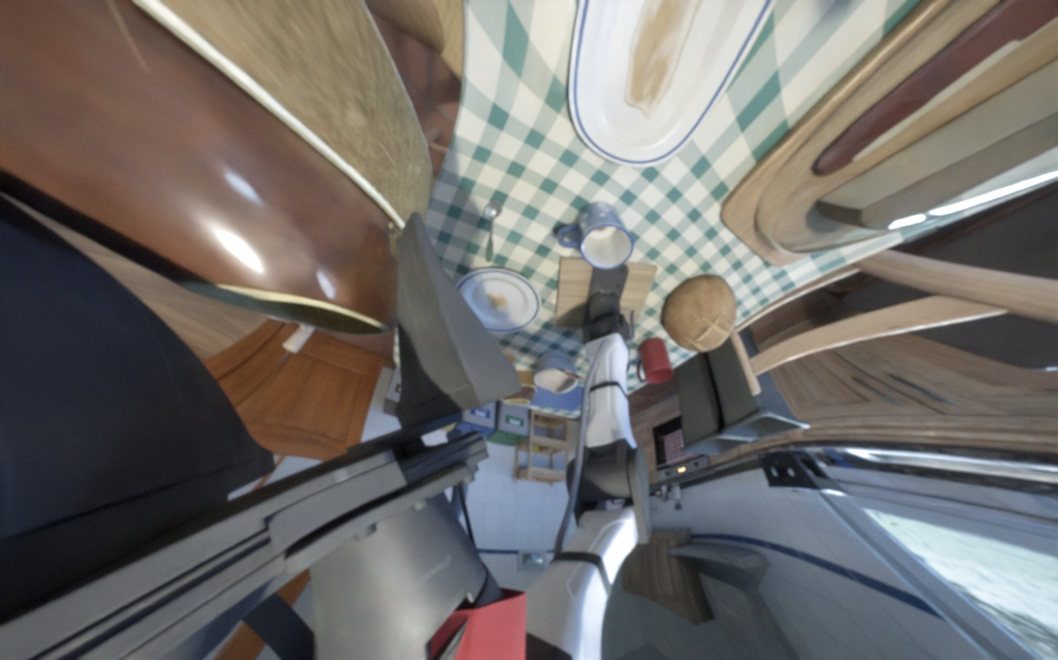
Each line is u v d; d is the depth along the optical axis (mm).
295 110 53
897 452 1188
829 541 1550
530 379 826
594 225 351
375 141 68
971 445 1120
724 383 1141
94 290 52
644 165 315
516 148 322
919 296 901
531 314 611
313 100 55
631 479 270
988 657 1352
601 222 348
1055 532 1347
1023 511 1334
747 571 1559
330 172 59
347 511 50
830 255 430
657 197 373
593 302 541
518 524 2242
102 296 52
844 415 1287
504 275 519
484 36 240
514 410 2344
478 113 281
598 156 327
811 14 248
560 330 682
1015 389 1121
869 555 1476
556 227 445
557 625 126
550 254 495
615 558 214
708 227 402
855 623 1495
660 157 301
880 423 1222
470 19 235
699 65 248
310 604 1330
